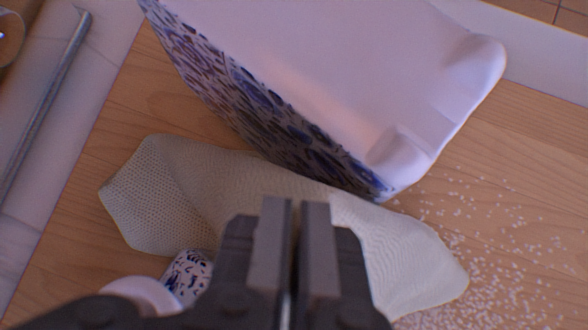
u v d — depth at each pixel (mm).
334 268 88
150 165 329
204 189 209
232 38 176
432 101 171
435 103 171
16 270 383
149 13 207
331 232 100
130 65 395
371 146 168
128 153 381
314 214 106
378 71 173
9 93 351
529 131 383
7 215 391
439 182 376
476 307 358
